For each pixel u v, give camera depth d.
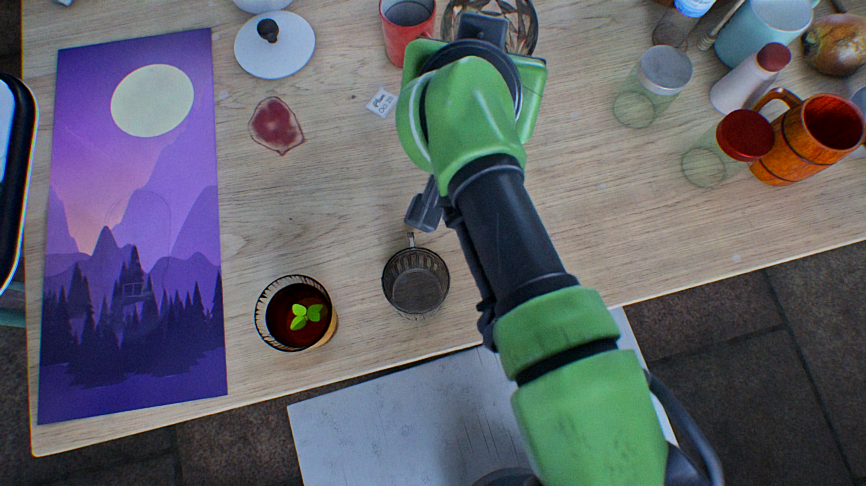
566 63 0.731
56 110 0.699
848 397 1.334
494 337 0.197
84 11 0.751
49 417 0.582
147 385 0.594
